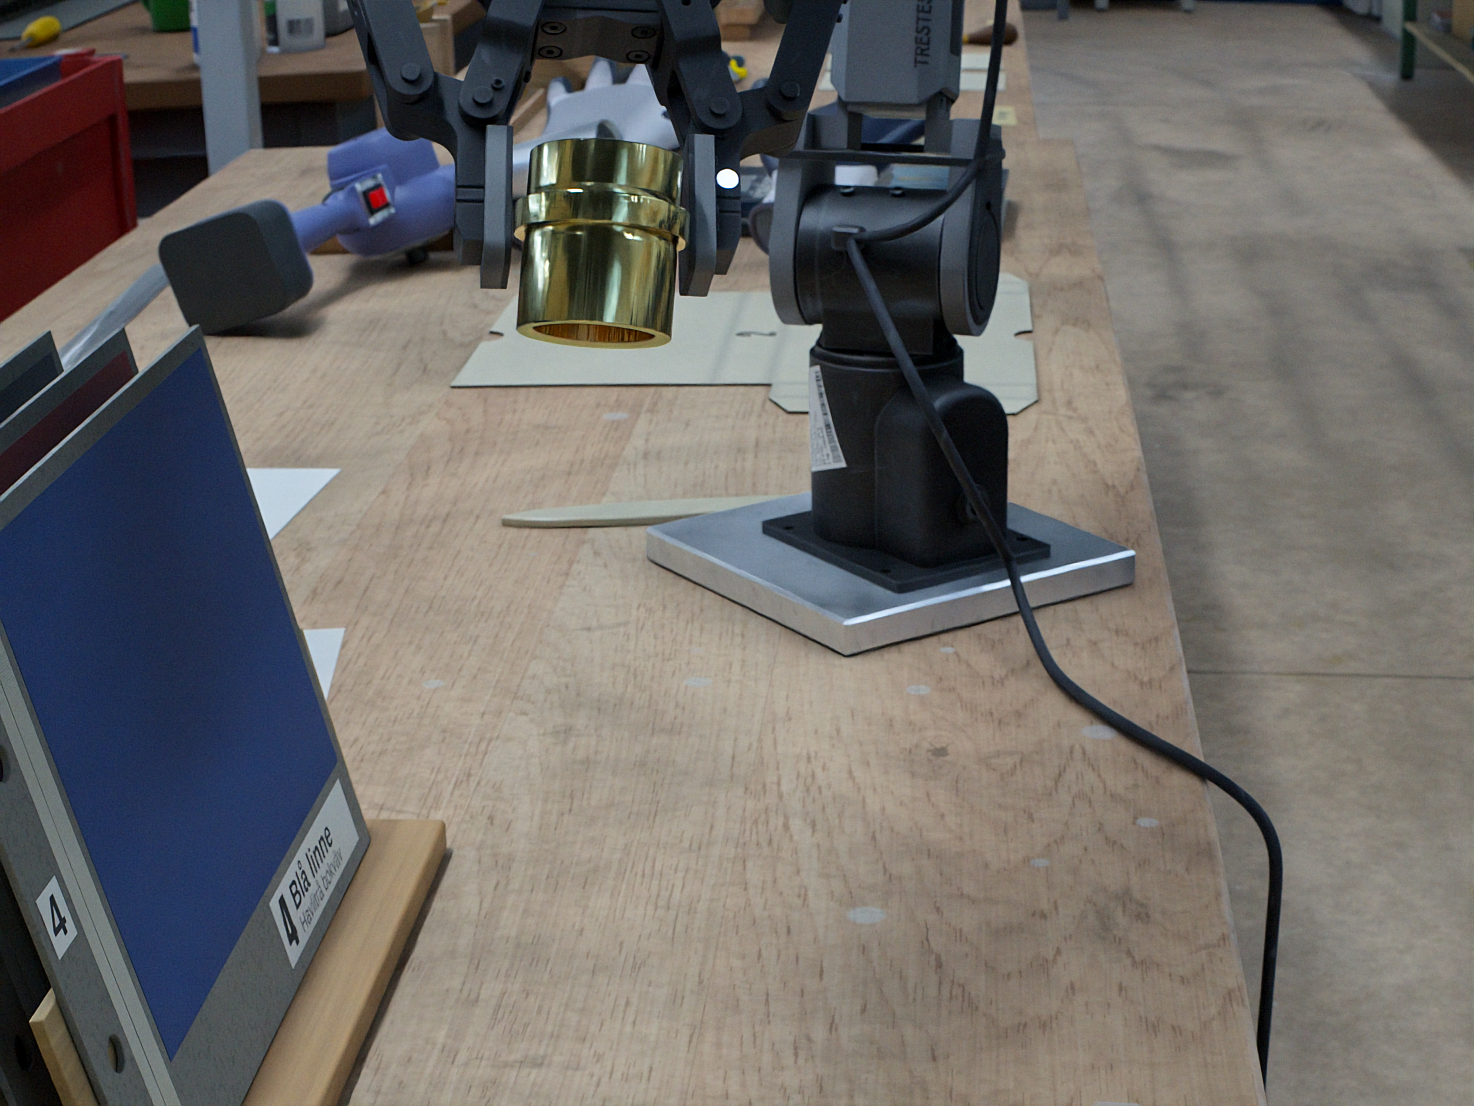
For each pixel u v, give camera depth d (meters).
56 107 2.282
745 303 1.544
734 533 1.103
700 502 1.179
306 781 0.791
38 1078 0.629
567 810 0.889
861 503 1.056
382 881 0.816
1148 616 1.046
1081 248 1.680
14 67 2.409
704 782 0.907
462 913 0.821
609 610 1.067
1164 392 4.580
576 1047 0.742
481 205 0.623
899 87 0.997
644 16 0.637
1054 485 1.207
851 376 1.033
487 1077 0.728
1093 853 0.848
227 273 1.499
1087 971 0.775
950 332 1.028
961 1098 0.711
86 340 1.533
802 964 0.784
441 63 2.254
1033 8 9.674
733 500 1.180
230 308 1.511
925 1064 0.728
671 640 1.033
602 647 1.028
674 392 1.371
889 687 0.982
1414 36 8.008
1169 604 1.060
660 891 0.831
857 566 1.048
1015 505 1.130
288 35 2.707
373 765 0.929
